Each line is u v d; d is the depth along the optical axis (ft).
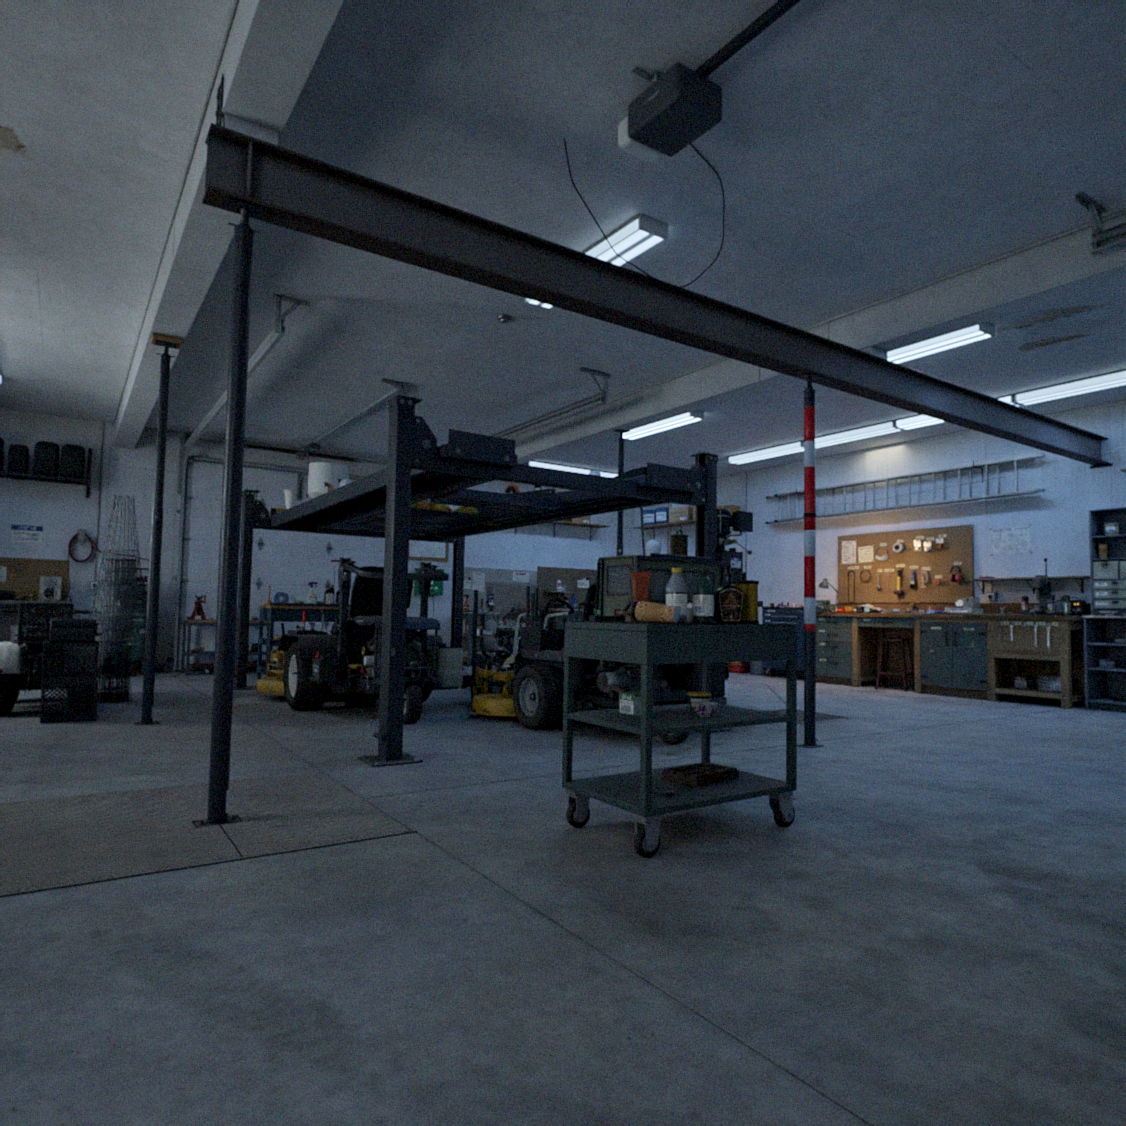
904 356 19.814
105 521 29.563
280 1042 4.649
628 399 24.545
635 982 5.499
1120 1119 4.065
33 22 9.307
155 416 28.723
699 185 12.602
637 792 8.977
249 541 24.859
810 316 18.003
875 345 17.149
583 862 8.131
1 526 27.693
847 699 24.951
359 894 7.094
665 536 42.365
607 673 15.490
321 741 15.213
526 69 9.978
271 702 21.293
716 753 14.722
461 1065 4.451
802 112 10.723
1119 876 7.983
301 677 19.048
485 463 14.609
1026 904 7.149
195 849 8.218
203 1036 4.696
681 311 14.120
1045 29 9.118
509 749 14.733
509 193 12.954
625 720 8.952
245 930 6.253
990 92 10.233
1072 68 9.753
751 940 6.249
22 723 16.719
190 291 14.906
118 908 6.650
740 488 37.817
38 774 11.781
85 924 6.303
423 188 12.849
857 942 6.246
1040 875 7.974
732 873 7.871
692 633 8.664
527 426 26.235
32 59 9.944
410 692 17.483
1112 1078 4.432
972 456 28.161
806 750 15.238
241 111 9.451
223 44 9.530
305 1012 5.001
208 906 6.737
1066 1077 4.436
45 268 16.174
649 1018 5.011
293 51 8.413
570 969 5.681
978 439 28.005
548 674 17.079
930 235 14.089
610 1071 4.421
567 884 7.462
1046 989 5.498
